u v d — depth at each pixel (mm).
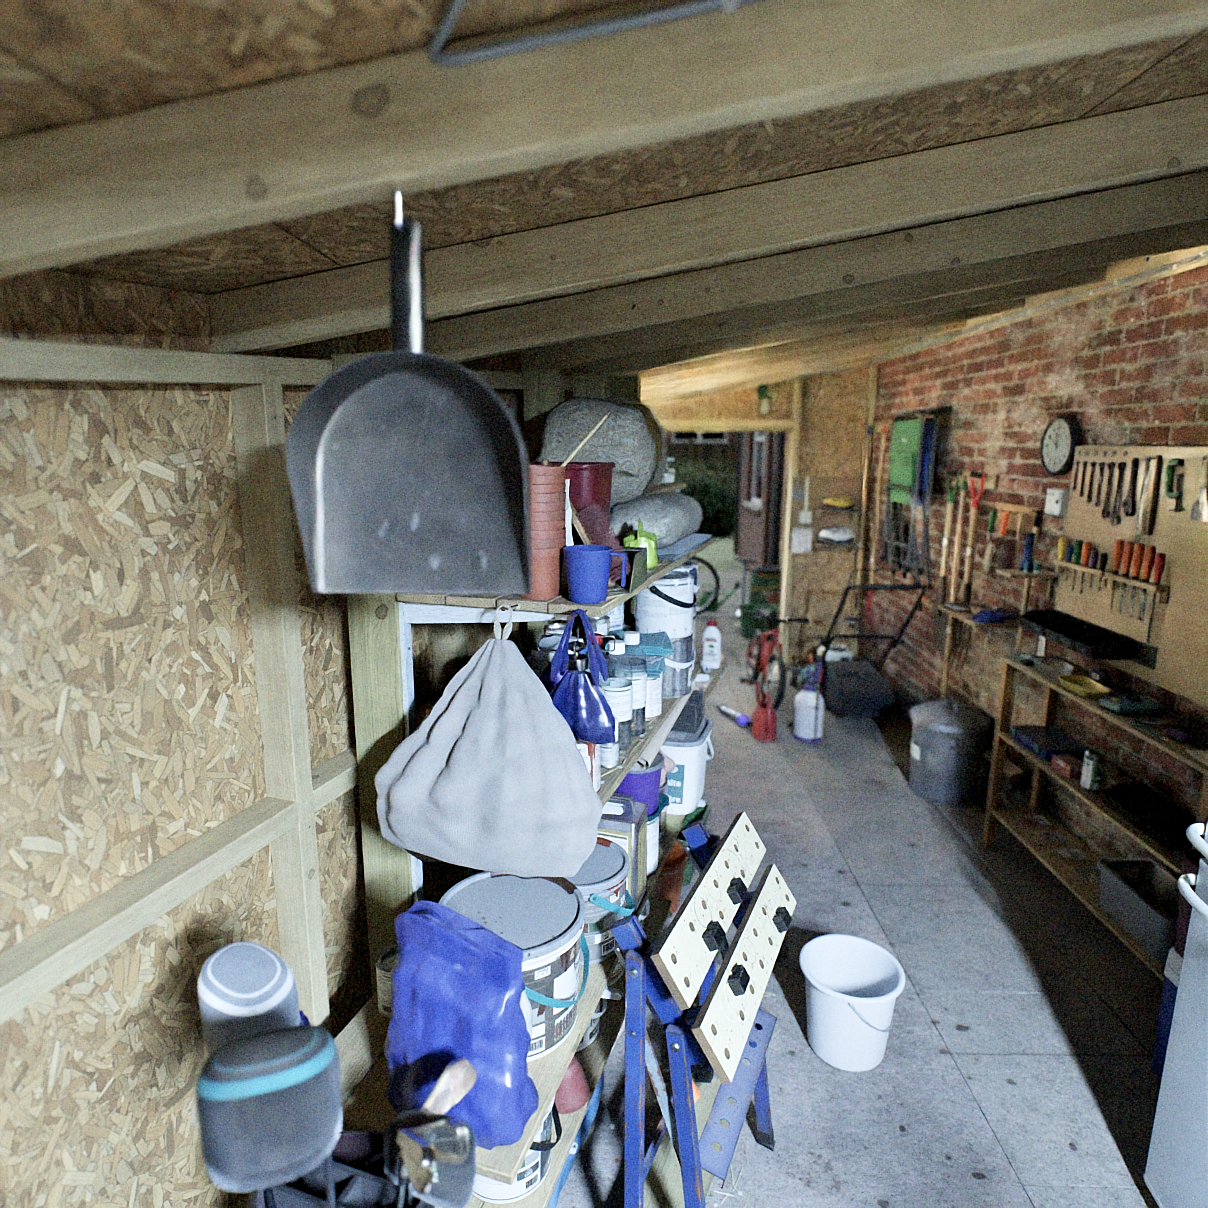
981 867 3338
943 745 3855
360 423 833
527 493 795
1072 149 1231
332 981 1760
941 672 4547
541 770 1295
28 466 1039
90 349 1033
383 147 693
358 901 1835
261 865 1515
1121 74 1065
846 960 2427
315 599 1614
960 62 672
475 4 631
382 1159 1156
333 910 1745
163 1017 1315
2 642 1023
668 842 2143
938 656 4598
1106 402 3034
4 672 1028
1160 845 2432
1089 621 3067
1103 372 3054
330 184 700
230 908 1445
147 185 703
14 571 1031
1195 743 2374
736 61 673
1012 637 3738
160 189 703
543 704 1348
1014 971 2680
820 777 4230
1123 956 2761
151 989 1287
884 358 5426
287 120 690
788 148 1116
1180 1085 1740
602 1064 1900
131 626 1205
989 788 3466
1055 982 2626
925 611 4791
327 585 849
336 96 685
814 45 669
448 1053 1187
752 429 5802
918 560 4907
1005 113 1138
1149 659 2717
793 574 6093
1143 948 2494
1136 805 2592
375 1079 1342
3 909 1048
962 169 1240
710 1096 2011
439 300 1297
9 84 623
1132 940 2534
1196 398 2563
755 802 3930
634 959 1459
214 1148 759
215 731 1381
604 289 1863
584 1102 1779
